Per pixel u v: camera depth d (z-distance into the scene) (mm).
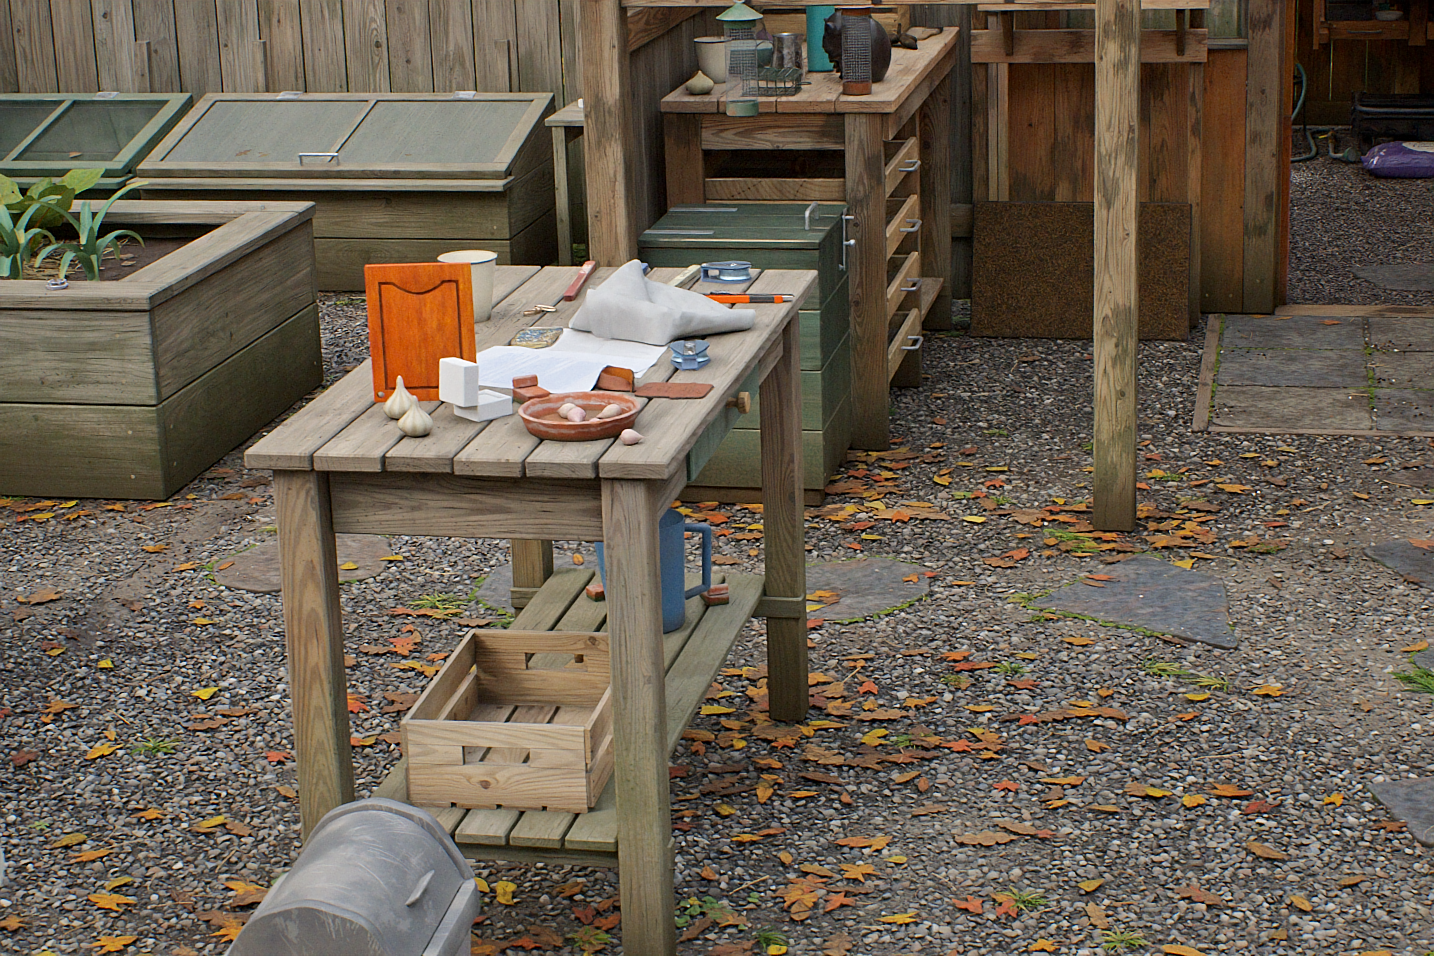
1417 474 6225
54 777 4771
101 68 9220
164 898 4272
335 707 3843
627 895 3821
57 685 5201
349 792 3910
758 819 4491
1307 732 4783
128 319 6237
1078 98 7715
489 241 8325
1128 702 4935
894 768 4684
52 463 6377
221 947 4102
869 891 4205
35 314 6281
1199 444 6530
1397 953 3964
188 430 6470
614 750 3766
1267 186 7675
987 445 6580
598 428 3715
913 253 6974
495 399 3852
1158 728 4818
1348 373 7110
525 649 4261
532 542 4903
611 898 4207
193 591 5730
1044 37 7464
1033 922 4093
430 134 8564
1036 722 4868
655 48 6529
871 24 6519
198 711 5048
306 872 3201
